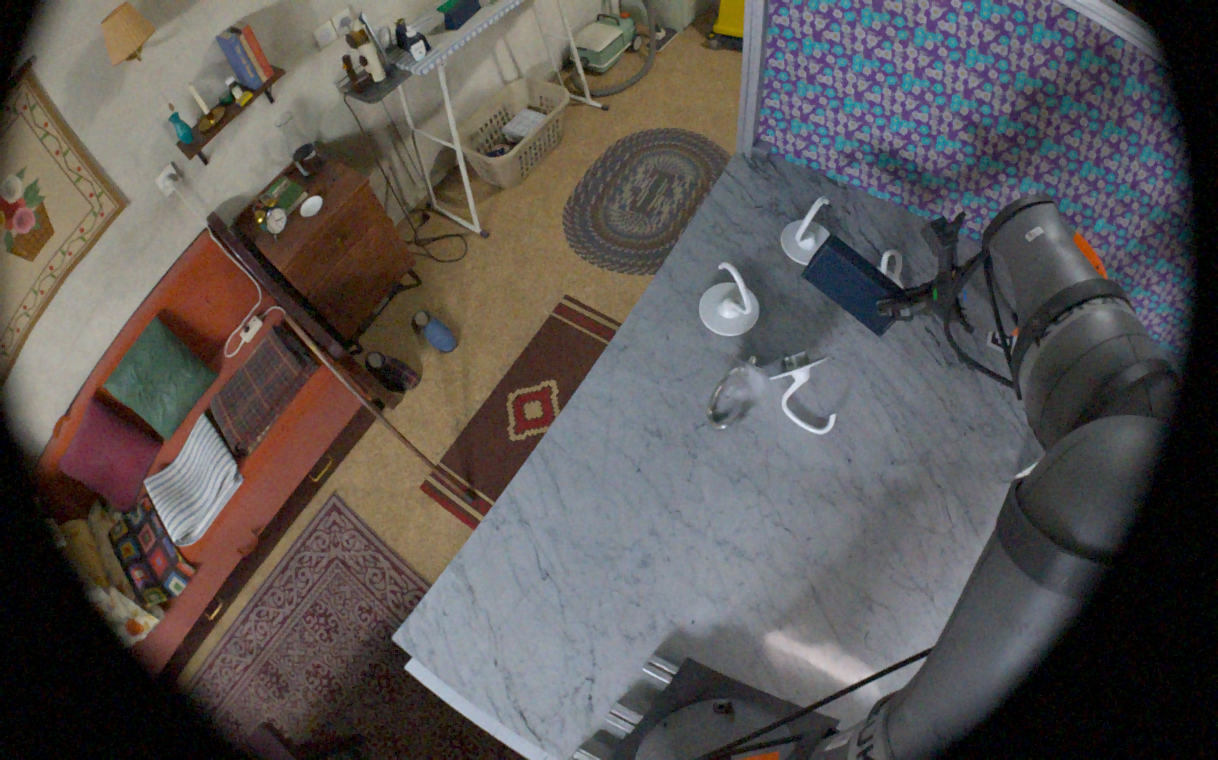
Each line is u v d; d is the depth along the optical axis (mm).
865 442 824
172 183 1379
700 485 832
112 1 958
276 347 1531
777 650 640
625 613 718
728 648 658
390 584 1493
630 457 878
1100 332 254
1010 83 724
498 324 2071
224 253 1562
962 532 682
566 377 1902
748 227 1130
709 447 869
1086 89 609
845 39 903
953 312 540
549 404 1848
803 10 913
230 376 1549
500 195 2476
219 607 1305
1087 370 249
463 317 2109
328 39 1723
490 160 2257
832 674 594
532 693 644
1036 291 354
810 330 969
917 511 728
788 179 1196
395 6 1922
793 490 800
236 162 1617
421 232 2406
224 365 1577
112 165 1179
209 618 1272
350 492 1711
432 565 1537
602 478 861
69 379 1184
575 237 2270
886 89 924
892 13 798
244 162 1647
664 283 1075
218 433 1427
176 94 1303
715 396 898
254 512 1384
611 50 2856
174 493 1242
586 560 779
